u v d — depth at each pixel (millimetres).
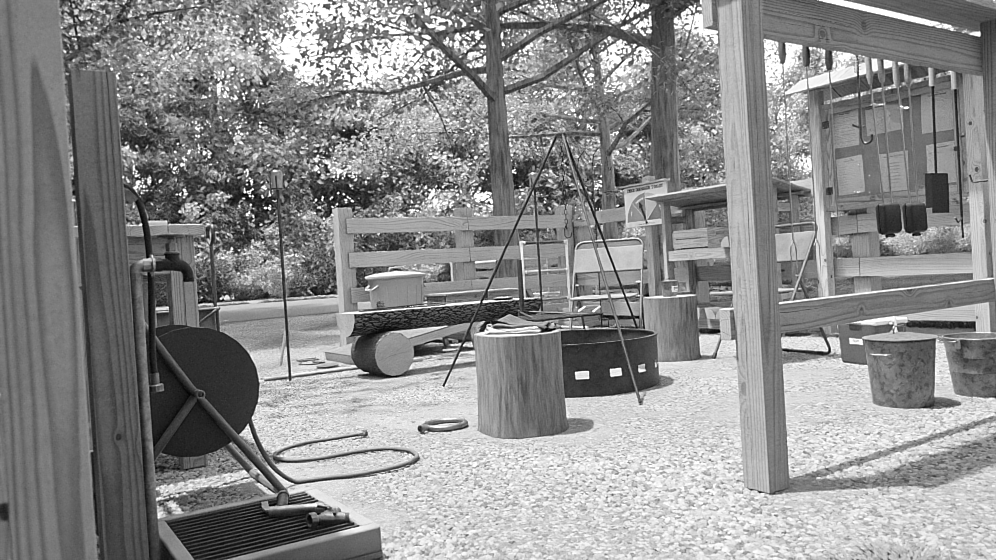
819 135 6028
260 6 42936
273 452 3084
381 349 5116
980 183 5067
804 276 6342
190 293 2889
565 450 2806
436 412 3732
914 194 5458
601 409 3546
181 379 2209
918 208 2831
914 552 1676
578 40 13656
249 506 2079
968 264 5268
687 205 7248
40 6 947
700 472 2417
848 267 6010
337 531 1826
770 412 2145
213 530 1891
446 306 5445
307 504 1967
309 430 3484
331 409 4022
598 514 2060
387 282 6983
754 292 2138
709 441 2802
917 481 2170
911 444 2584
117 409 1710
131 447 1723
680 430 3016
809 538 1791
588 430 3109
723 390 3864
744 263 2161
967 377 3312
